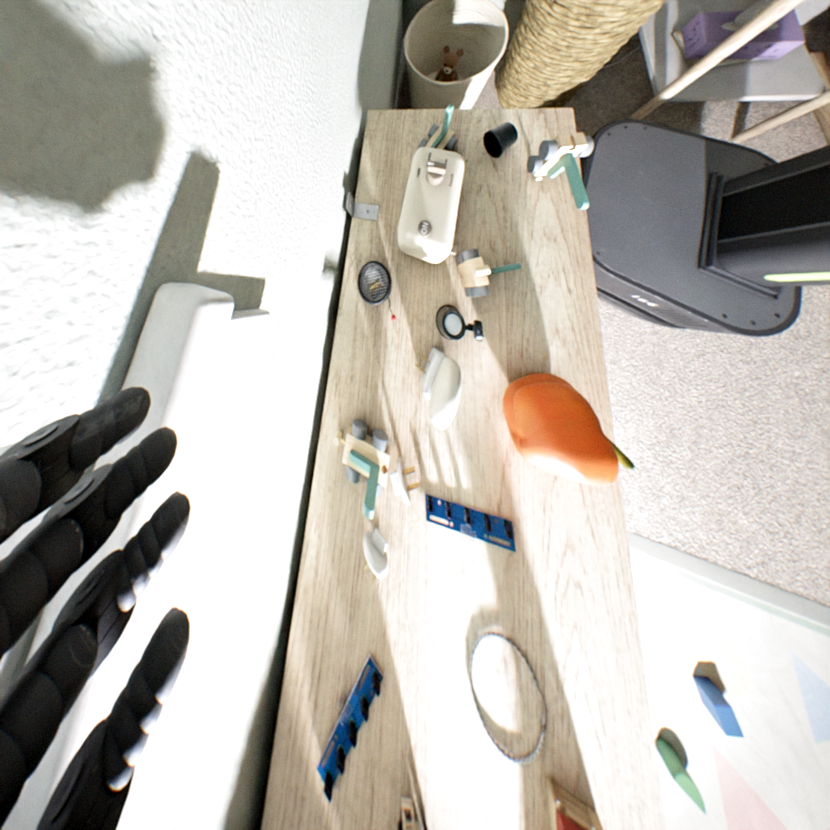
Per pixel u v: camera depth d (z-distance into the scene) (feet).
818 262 1.283
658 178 1.963
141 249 0.320
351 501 0.920
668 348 2.218
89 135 0.260
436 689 0.731
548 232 1.014
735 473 1.910
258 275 0.579
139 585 0.182
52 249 0.240
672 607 1.789
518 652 0.704
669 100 2.319
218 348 0.340
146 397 0.215
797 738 1.526
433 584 0.798
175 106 0.350
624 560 0.710
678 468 1.993
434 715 0.717
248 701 0.694
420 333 1.029
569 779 0.628
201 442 0.401
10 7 0.205
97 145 0.268
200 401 0.316
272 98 0.578
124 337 0.309
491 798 0.650
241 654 0.638
